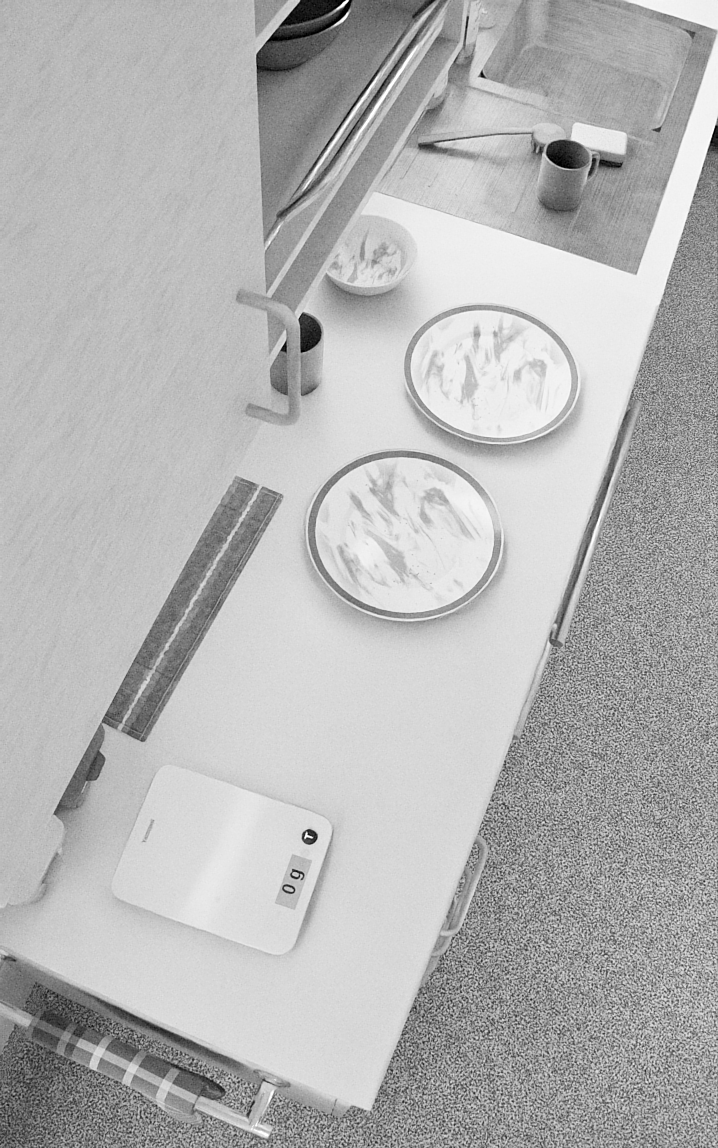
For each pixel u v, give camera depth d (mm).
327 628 1400
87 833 1256
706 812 2225
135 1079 1215
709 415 2727
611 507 2579
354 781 1304
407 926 1222
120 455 647
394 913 1229
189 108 561
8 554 551
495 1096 1938
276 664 1373
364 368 1604
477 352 1623
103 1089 1911
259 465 1515
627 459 2648
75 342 540
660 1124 1916
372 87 974
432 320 1632
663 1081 1957
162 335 643
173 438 722
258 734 1327
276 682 1361
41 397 526
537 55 2252
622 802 2231
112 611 724
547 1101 1936
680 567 2508
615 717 2322
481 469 1527
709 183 3162
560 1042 1991
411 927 1221
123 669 785
